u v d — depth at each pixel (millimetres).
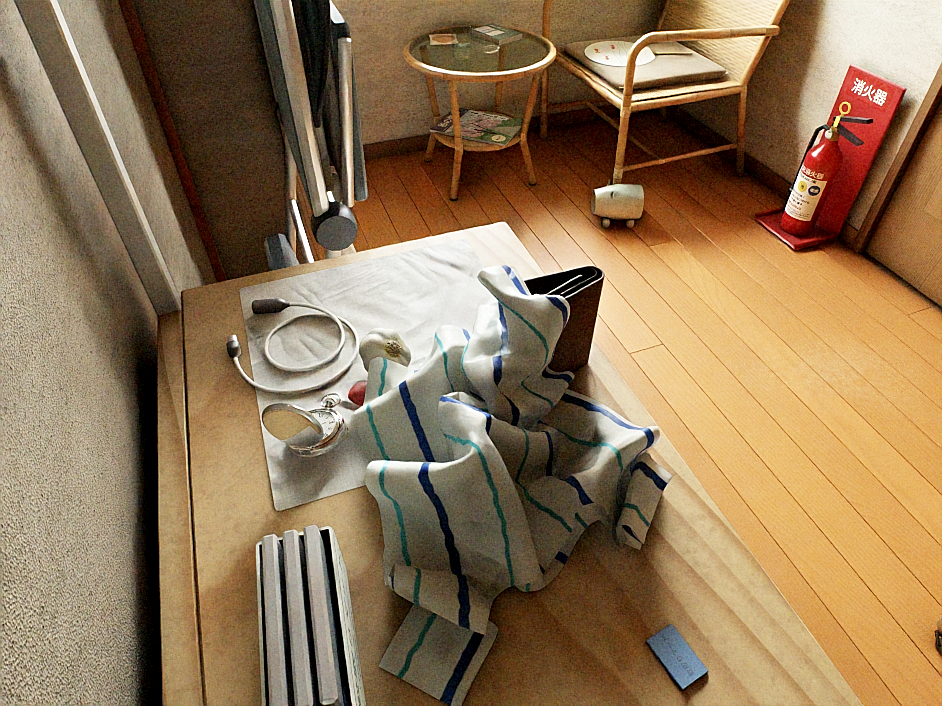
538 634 395
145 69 1041
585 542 442
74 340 438
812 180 1810
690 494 470
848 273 1820
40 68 504
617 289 1763
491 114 2194
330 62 751
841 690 367
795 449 1353
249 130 1194
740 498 1264
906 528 1208
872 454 1341
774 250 1904
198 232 1262
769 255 1885
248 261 1387
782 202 2113
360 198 864
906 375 1515
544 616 404
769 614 403
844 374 1518
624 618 402
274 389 544
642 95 1885
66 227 480
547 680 375
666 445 504
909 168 1681
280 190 1301
